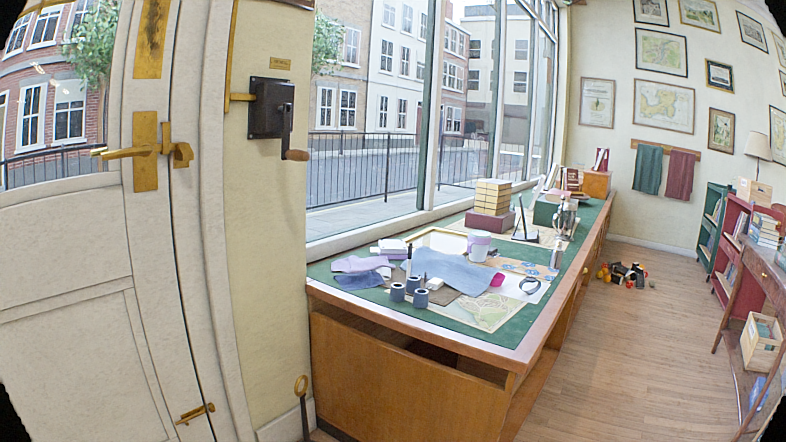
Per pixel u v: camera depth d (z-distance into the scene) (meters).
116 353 0.677
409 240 1.613
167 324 0.787
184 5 0.667
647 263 3.369
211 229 0.844
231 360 0.941
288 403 1.176
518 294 1.151
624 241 4.088
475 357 0.856
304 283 1.163
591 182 3.224
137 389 0.725
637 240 3.988
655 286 2.771
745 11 2.375
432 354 1.725
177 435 0.819
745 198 1.963
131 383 0.710
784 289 0.756
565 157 4.390
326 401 1.233
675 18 3.176
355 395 1.138
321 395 1.242
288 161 1.028
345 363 1.135
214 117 0.795
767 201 1.769
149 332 0.744
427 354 1.724
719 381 1.363
